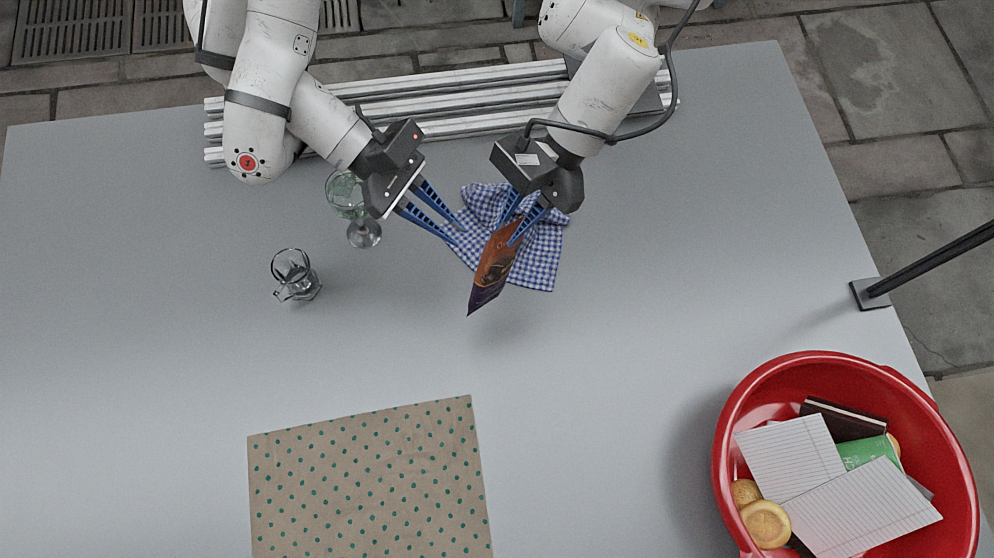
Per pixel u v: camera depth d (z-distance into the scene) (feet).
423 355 3.453
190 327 3.464
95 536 3.050
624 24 2.178
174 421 3.270
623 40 2.001
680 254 3.747
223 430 3.262
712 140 4.066
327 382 3.377
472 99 3.997
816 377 3.241
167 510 3.106
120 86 7.350
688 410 3.393
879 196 7.179
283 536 3.079
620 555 3.106
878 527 2.896
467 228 3.745
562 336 3.525
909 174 7.296
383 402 3.348
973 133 7.554
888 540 2.904
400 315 3.536
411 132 2.464
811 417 2.826
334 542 3.078
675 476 3.259
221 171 3.843
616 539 3.133
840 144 7.441
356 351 3.448
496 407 3.360
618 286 3.653
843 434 3.119
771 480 3.016
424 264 3.660
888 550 3.104
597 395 3.405
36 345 3.394
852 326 3.613
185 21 7.748
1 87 7.286
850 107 7.640
